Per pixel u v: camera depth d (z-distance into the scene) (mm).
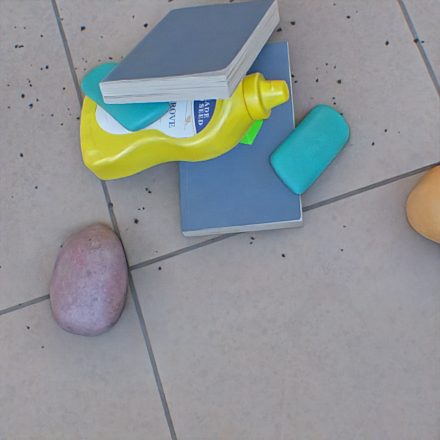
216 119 658
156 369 692
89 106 709
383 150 718
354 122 729
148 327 704
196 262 714
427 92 727
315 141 692
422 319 672
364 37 751
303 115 738
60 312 665
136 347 700
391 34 747
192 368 688
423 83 730
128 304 712
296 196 694
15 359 713
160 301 709
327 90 741
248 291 700
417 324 671
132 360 698
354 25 755
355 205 707
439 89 726
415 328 671
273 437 663
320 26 760
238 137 678
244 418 671
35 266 735
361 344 673
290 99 721
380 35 749
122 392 691
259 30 683
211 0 785
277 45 738
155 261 719
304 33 761
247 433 667
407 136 718
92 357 703
